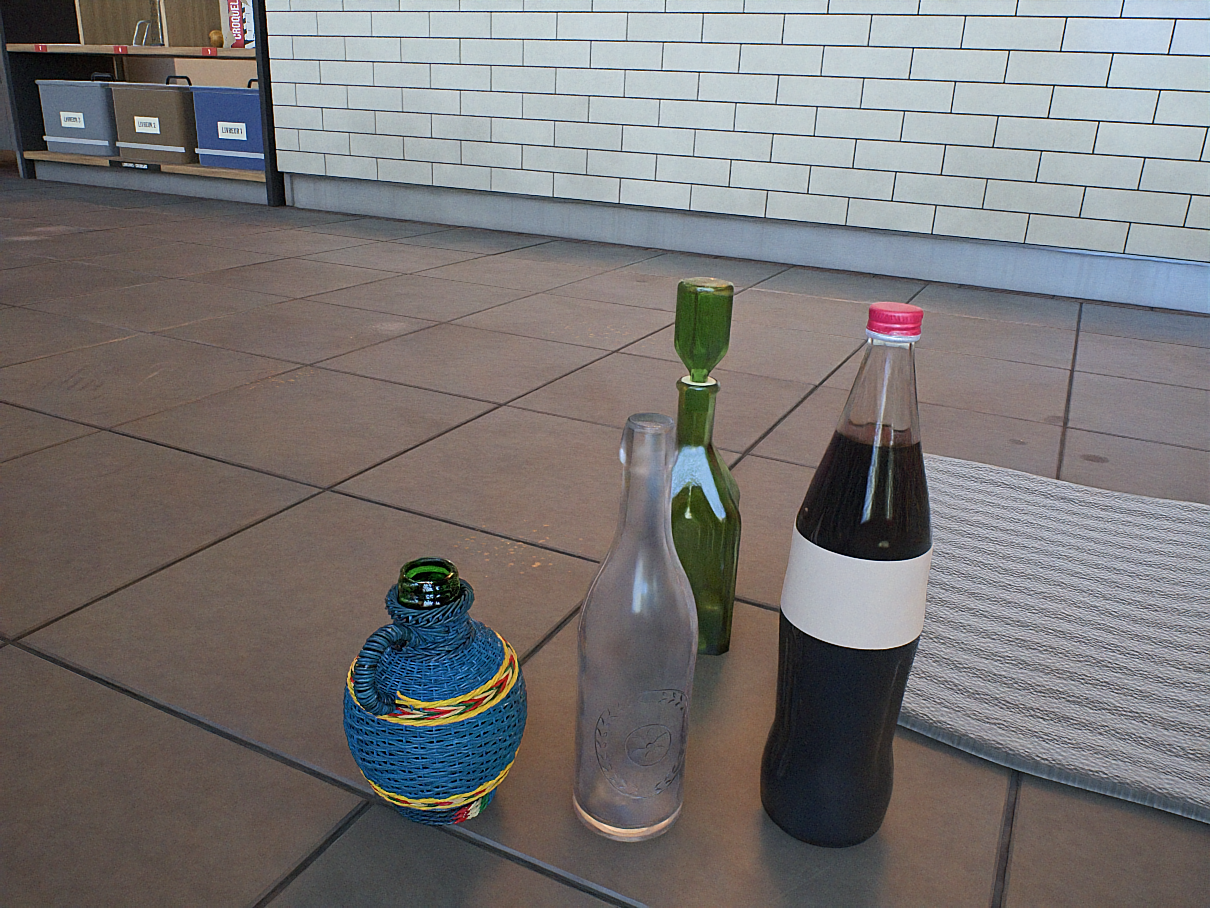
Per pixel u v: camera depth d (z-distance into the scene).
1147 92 1.919
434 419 1.168
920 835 0.535
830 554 0.461
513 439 1.113
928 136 2.126
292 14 2.788
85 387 1.230
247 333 1.522
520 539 0.869
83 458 1.003
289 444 1.067
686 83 2.333
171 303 1.701
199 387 1.250
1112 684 0.674
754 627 0.740
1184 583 0.825
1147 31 1.888
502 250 2.406
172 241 2.333
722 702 0.646
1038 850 0.527
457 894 0.482
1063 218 2.056
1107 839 0.537
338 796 0.545
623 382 1.352
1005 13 1.988
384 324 1.616
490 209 2.736
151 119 3.254
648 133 2.415
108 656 0.666
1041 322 1.862
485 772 0.501
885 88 2.136
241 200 3.137
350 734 0.503
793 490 1.002
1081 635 0.736
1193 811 0.550
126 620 0.710
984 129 2.072
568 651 0.697
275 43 2.846
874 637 0.466
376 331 1.568
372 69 2.722
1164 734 0.621
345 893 0.479
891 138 2.162
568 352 1.495
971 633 0.732
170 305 1.686
